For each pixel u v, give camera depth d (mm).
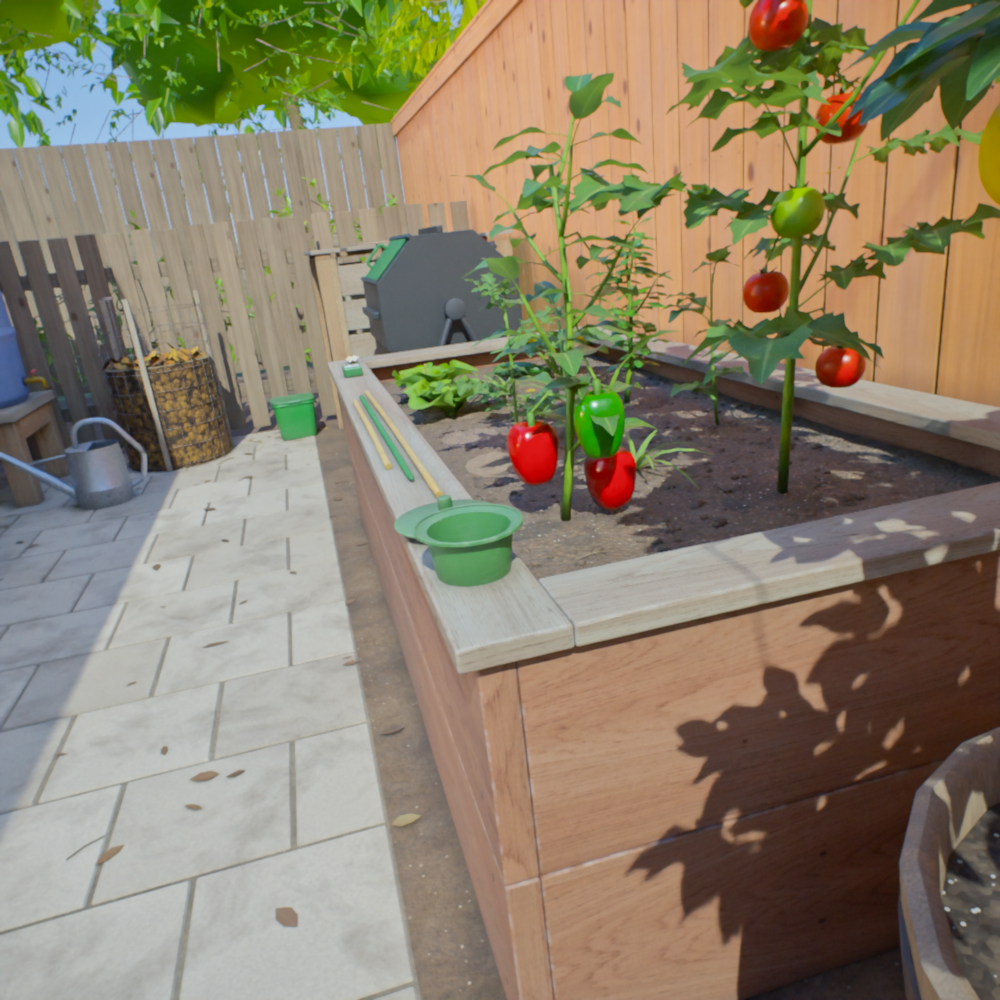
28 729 1665
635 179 1015
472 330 2710
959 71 538
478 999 970
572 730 755
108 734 1610
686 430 1602
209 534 2733
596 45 2413
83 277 3851
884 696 849
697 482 1279
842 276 958
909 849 584
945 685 868
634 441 1560
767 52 939
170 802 1385
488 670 711
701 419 1668
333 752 1469
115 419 4058
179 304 3977
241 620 2053
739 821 848
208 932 1110
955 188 1264
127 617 2147
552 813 778
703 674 777
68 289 3834
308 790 1374
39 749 1589
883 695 848
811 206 918
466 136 4100
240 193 6023
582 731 759
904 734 874
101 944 1113
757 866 875
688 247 2089
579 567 1010
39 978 1073
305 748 1490
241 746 1519
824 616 795
